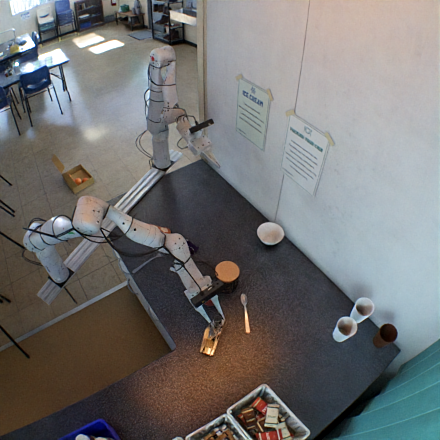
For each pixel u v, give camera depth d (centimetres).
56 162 279.4
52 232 98.1
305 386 108.9
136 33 682.8
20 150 350.4
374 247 110.5
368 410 98.8
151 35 661.3
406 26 62.3
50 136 368.5
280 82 113.6
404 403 66.7
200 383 109.9
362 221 110.7
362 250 116.8
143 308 219.4
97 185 304.4
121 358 192.9
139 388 107.0
